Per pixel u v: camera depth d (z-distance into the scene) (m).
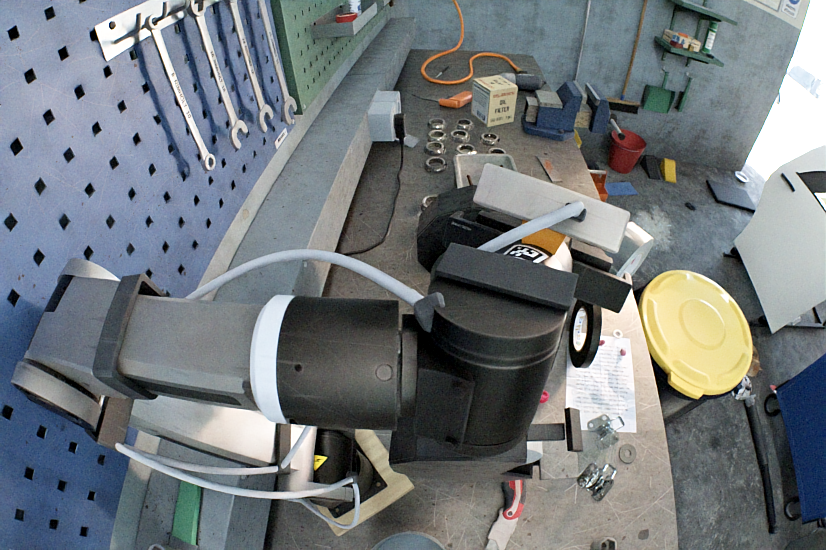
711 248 1.964
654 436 0.479
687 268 1.855
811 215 1.366
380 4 0.863
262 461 0.272
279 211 0.564
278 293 0.457
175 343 0.133
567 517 0.413
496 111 1.053
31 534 0.103
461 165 0.937
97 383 0.125
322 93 0.806
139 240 0.286
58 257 0.187
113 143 0.236
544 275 0.147
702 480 1.090
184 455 0.308
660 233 2.045
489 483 0.455
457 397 0.125
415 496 0.445
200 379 0.127
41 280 0.170
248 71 0.412
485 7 1.953
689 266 1.865
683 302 1.030
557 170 0.934
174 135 0.321
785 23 1.478
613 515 0.405
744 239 1.810
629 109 2.305
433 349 0.139
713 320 0.968
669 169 2.435
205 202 0.396
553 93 1.028
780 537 0.802
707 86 2.077
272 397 0.125
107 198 0.239
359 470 0.377
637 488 0.427
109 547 0.179
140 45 0.238
